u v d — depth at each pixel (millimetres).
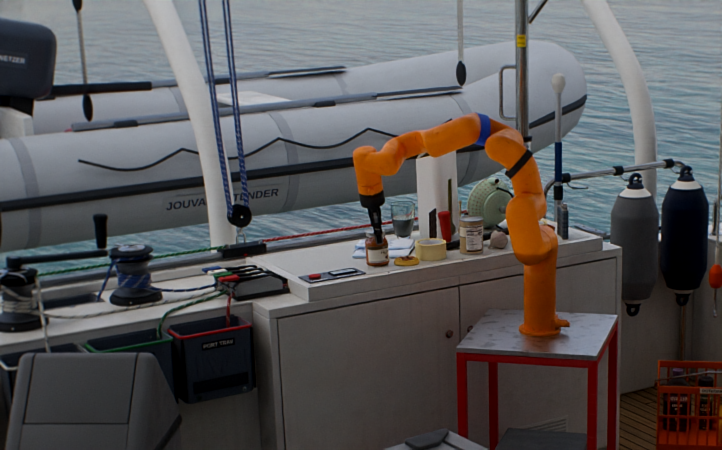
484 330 4096
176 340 3882
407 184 5787
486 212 4628
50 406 3374
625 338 5518
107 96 6261
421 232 4560
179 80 4639
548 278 3994
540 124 6194
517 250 3914
